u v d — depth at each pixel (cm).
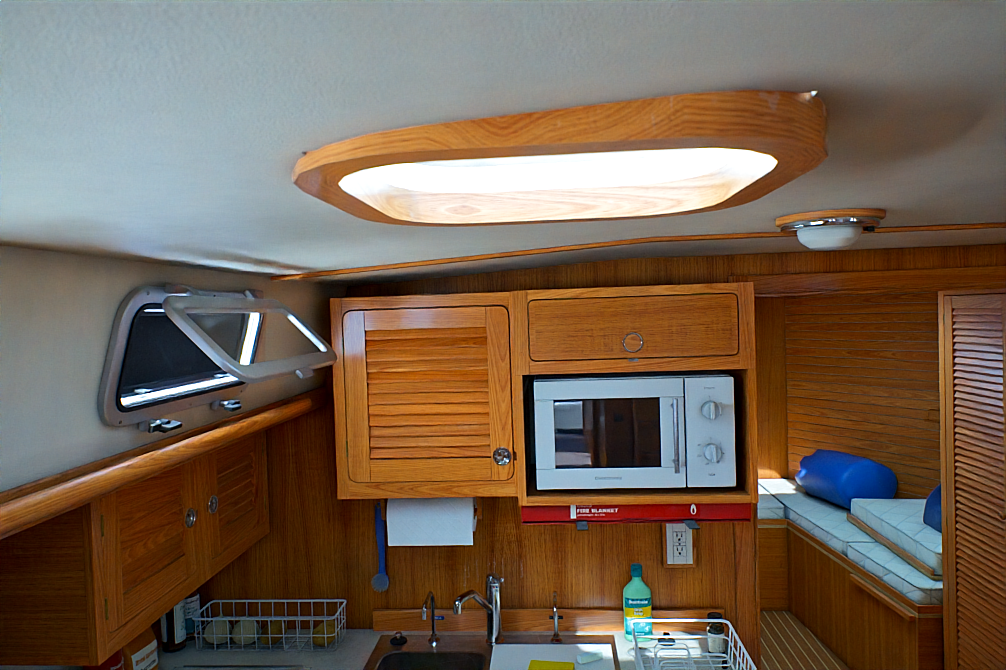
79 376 96.3
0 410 83.4
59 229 71.5
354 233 95.4
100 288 96.2
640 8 31.5
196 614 201.8
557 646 193.6
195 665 191.8
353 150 48.1
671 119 45.3
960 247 195.7
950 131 61.2
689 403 166.5
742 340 163.1
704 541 203.4
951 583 289.3
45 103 36.1
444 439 178.6
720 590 203.6
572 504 167.2
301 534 212.1
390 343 178.8
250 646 202.8
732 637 190.8
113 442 108.1
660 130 45.4
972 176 84.4
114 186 55.3
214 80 35.1
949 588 290.9
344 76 36.3
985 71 45.2
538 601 207.5
